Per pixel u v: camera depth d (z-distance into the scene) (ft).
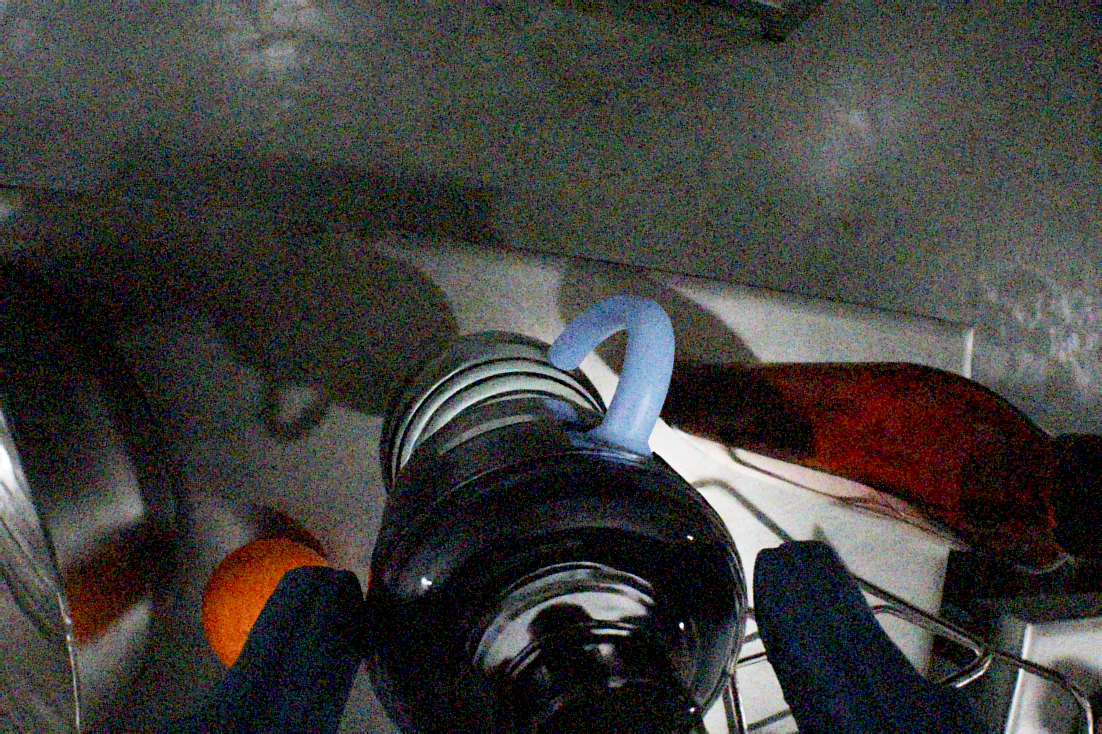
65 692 0.426
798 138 4.237
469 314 1.012
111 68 3.413
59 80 3.347
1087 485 0.430
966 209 4.506
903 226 4.390
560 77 3.933
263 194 3.597
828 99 4.290
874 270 4.336
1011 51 4.645
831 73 4.299
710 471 1.084
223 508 0.938
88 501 0.636
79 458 0.642
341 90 3.684
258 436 0.950
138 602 0.730
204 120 3.529
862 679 0.224
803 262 4.229
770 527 1.105
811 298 1.123
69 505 0.596
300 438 0.962
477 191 3.832
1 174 3.278
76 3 3.358
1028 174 4.643
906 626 1.161
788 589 0.282
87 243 0.899
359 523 0.977
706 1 4.128
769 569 0.308
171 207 0.926
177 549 0.922
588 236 3.955
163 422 0.921
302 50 3.639
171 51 3.486
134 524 0.736
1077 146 4.769
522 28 3.892
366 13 3.711
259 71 3.590
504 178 3.863
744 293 1.098
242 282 0.947
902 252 4.384
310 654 0.262
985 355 4.522
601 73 3.983
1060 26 4.777
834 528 1.130
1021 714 1.066
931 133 4.457
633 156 4.015
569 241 3.933
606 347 1.052
